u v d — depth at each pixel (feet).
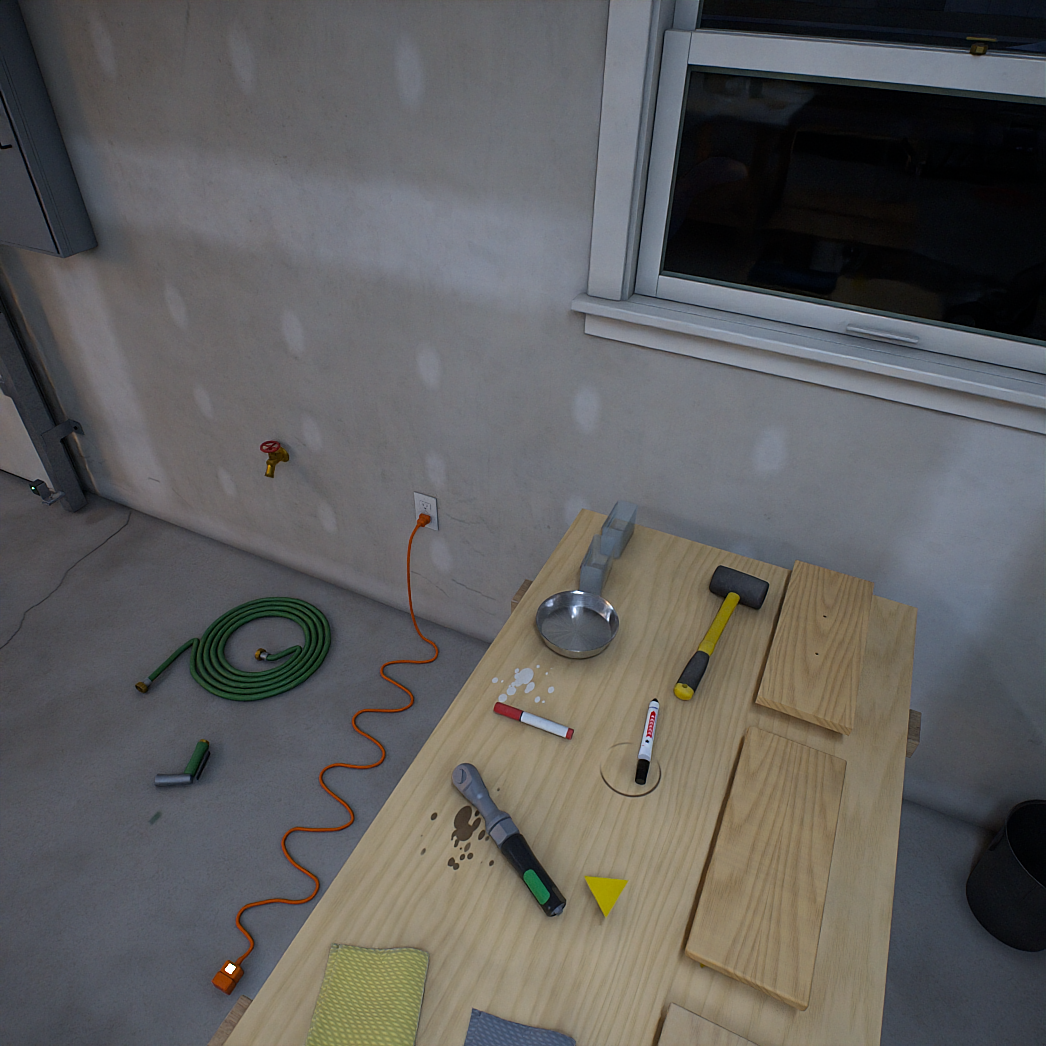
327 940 3.112
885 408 4.477
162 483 8.567
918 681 5.534
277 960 5.258
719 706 4.075
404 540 7.228
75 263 6.982
